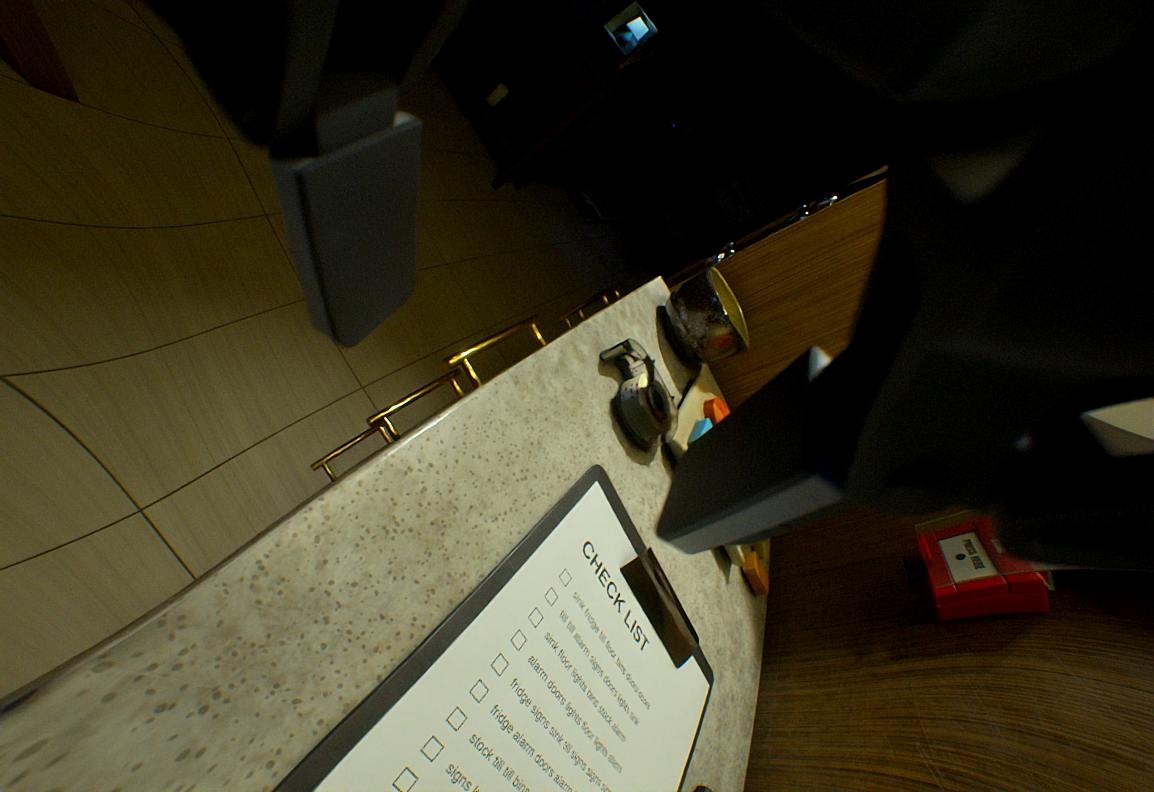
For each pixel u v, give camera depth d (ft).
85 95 2.249
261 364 2.784
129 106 2.392
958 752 0.744
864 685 1.008
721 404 1.550
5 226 1.822
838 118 10.826
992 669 0.830
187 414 2.215
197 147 2.665
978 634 0.914
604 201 9.694
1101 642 0.781
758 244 1.676
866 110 10.328
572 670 0.622
